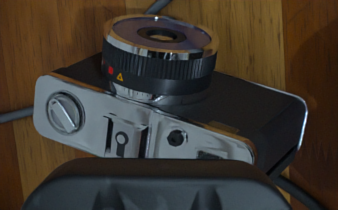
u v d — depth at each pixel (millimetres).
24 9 457
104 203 139
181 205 137
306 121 397
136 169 145
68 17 444
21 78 472
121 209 138
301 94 394
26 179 492
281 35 391
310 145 400
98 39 439
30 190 493
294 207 414
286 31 389
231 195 137
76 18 442
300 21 384
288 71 394
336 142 393
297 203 412
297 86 394
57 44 453
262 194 137
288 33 389
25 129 481
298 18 384
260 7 391
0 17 466
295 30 387
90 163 152
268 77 400
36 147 481
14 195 501
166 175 138
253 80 404
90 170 143
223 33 404
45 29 454
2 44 471
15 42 466
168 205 137
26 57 466
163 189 137
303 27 384
